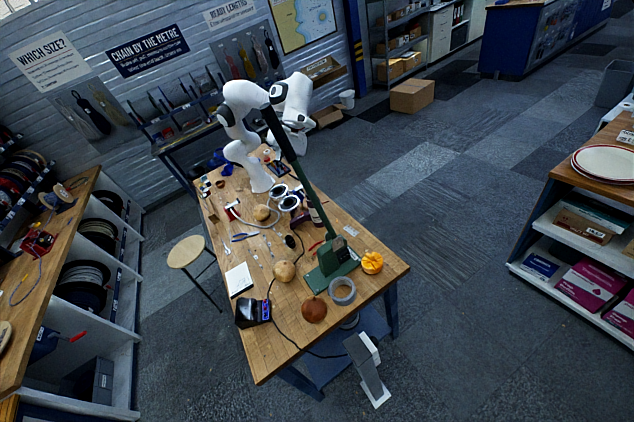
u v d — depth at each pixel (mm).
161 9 2805
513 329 1460
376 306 1785
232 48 3270
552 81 3185
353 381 1505
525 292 1579
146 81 3066
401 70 4403
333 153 3478
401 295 1790
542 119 2714
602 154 1056
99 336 1931
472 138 2828
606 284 1195
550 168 2213
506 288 1627
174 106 3106
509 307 1546
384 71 4350
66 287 2052
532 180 2178
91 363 1887
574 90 2919
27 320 1408
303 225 1342
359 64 4212
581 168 1019
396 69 4348
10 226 2377
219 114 1141
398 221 2281
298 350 888
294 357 893
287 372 1026
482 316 1553
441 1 4292
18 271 1845
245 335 987
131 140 3305
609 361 1231
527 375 1300
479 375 1358
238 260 1295
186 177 3446
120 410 1603
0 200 2074
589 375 1222
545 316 1459
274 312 1022
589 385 1196
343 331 1538
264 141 3823
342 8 3762
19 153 2728
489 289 1652
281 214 1464
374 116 3920
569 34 3411
